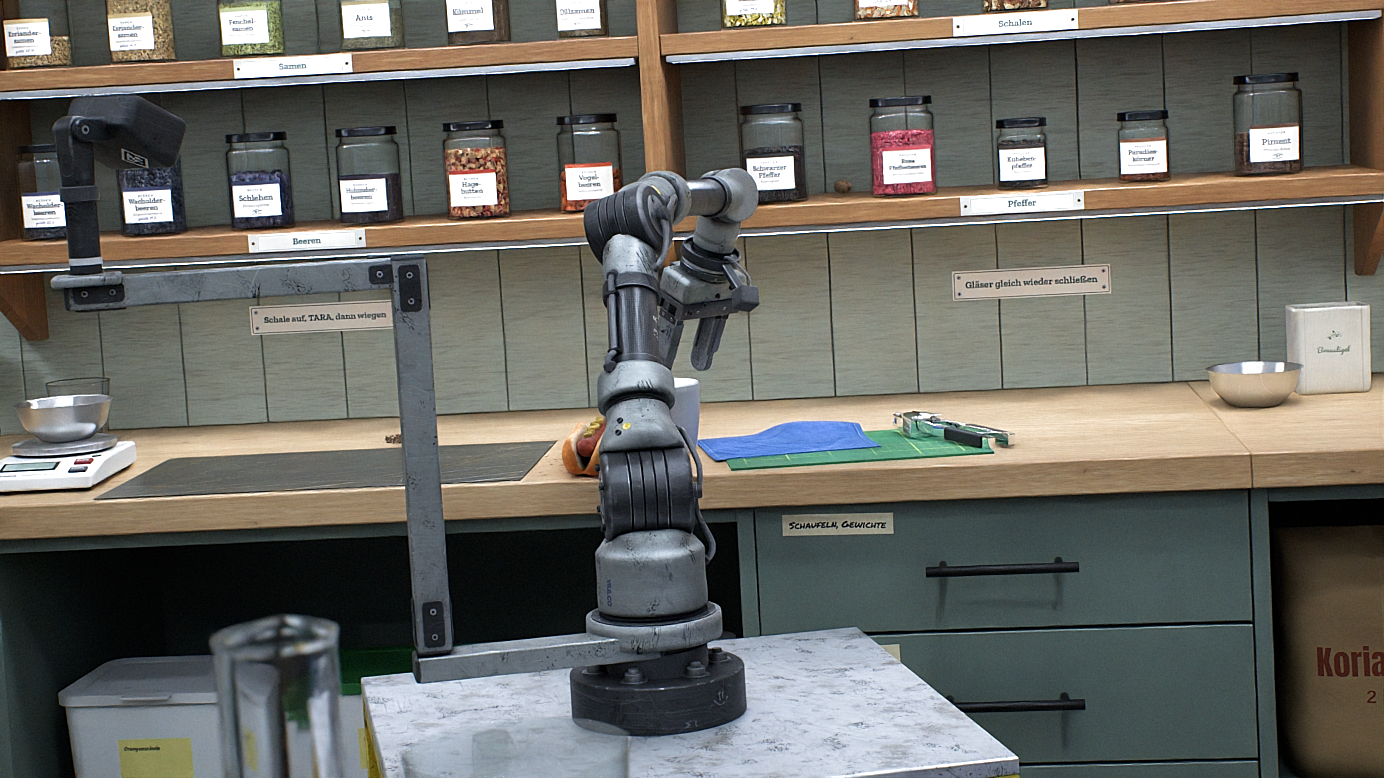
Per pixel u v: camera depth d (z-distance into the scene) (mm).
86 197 2162
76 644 3074
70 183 2161
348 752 2908
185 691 2901
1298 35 3182
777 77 3251
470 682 2516
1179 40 3196
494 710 2396
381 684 2531
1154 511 2691
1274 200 2959
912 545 2721
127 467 3036
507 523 2761
